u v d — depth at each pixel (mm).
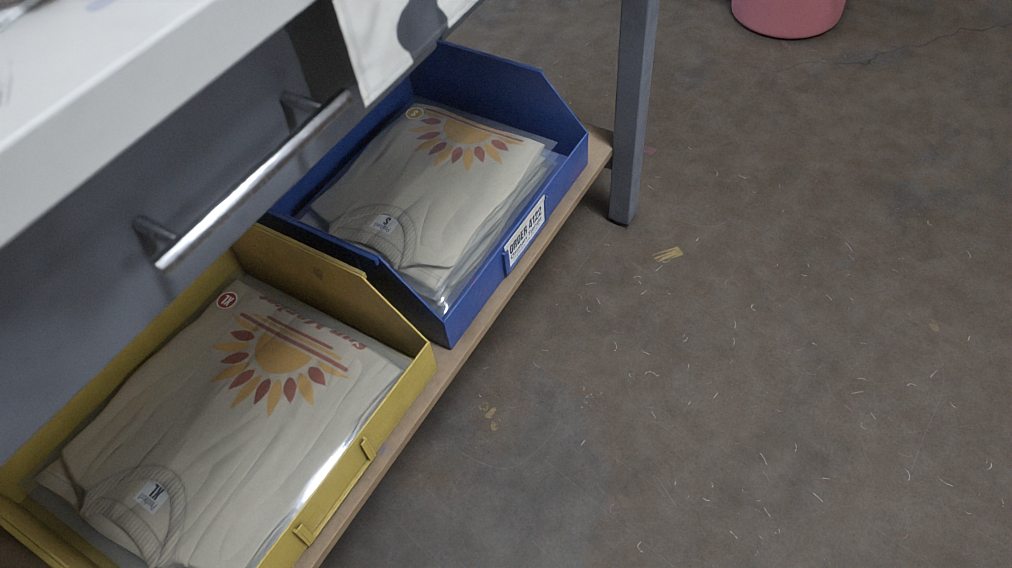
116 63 319
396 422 970
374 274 984
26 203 306
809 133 1554
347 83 518
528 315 1314
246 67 432
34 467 938
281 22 391
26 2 350
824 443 1123
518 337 1286
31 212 310
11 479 914
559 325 1295
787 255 1355
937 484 1071
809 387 1183
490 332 1297
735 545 1038
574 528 1070
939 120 1550
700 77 1699
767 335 1250
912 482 1075
